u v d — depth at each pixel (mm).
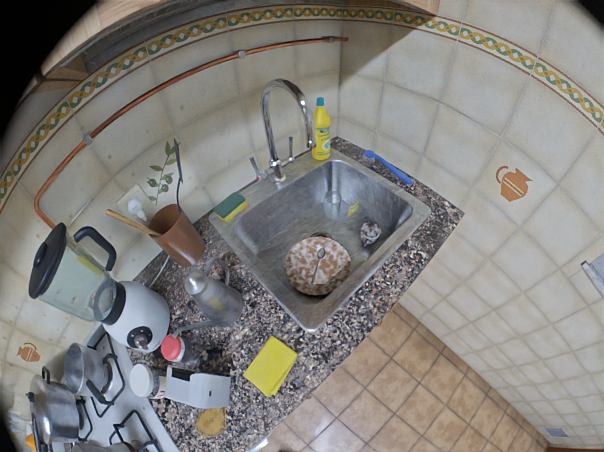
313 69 510
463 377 1247
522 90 266
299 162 738
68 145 150
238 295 491
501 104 336
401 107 555
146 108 268
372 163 751
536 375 787
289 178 695
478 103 381
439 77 397
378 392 1214
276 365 433
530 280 594
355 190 805
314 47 439
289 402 410
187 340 443
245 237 677
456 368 1275
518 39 168
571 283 449
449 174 614
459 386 1220
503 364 975
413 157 671
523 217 497
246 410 394
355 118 710
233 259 553
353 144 809
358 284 529
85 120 155
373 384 1236
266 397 411
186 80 293
